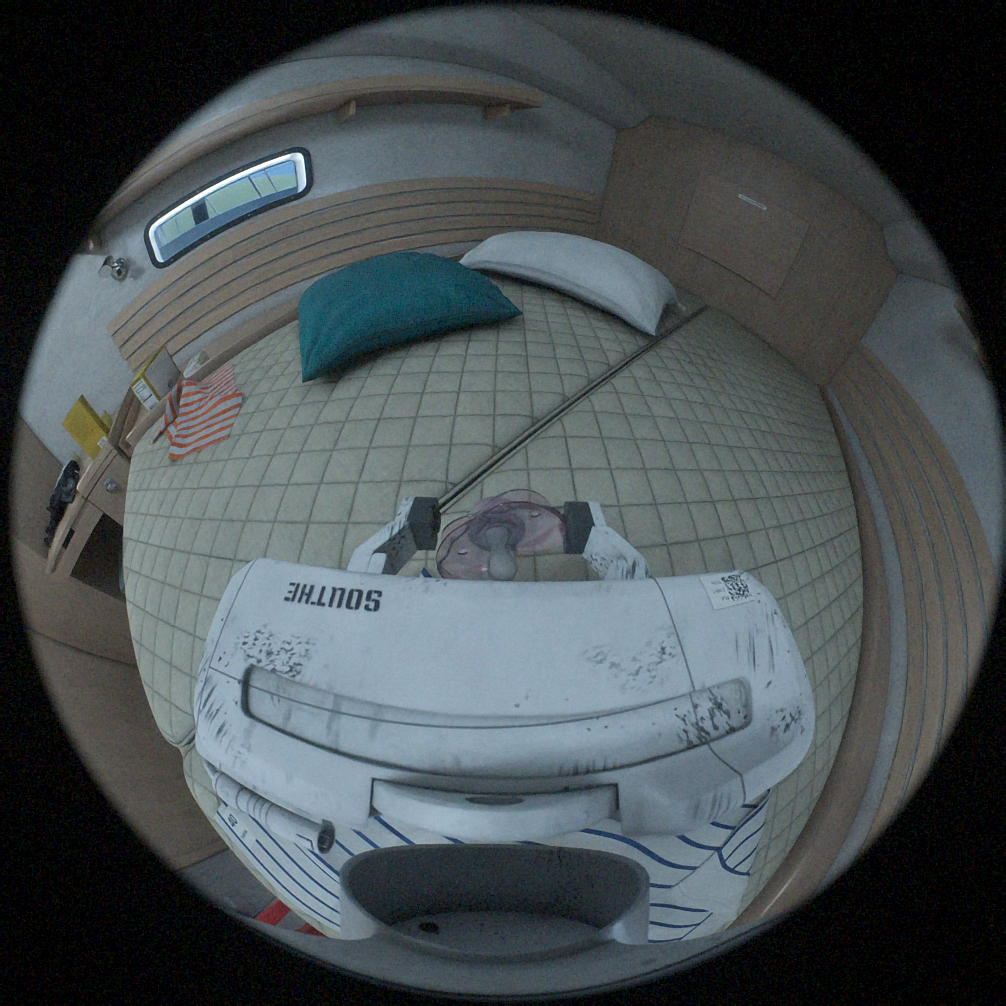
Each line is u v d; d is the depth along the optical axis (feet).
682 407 1.299
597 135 1.602
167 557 0.656
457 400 1.178
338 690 0.173
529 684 0.194
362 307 1.067
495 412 1.159
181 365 1.529
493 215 2.450
